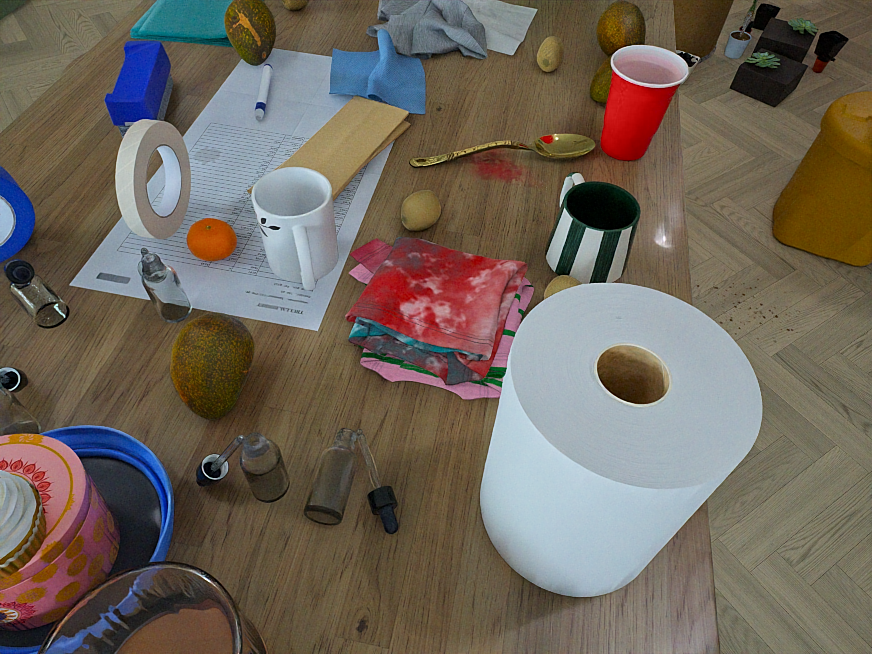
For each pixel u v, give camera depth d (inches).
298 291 27.47
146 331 25.85
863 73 109.80
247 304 26.91
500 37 40.83
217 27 40.33
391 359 25.29
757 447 64.13
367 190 31.82
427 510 21.55
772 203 87.88
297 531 20.95
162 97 34.89
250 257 28.63
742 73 103.07
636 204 26.94
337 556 20.49
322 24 42.07
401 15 41.55
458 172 32.98
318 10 43.22
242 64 38.64
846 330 74.11
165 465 22.25
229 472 22.16
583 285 17.39
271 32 37.61
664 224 31.00
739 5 124.37
